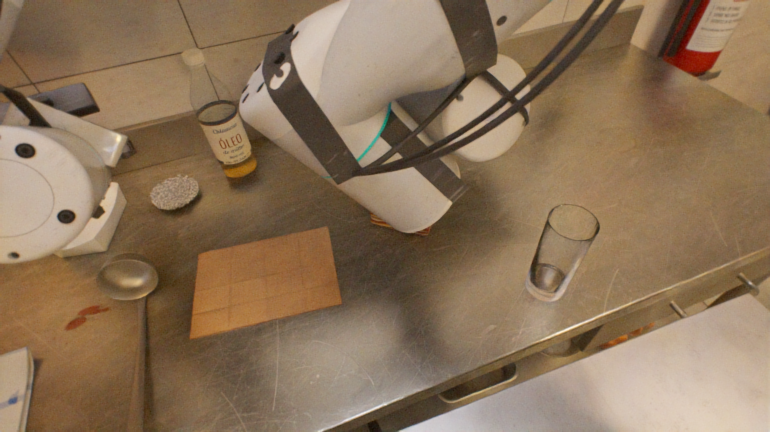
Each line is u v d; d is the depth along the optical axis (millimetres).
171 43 766
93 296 672
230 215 782
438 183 378
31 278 706
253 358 582
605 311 599
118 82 781
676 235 685
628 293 617
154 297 664
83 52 726
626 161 818
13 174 270
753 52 1450
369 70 284
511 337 580
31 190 277
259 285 662
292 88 287
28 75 721
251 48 824
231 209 793
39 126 358
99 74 760
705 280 657
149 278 676
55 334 628
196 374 571
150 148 873
